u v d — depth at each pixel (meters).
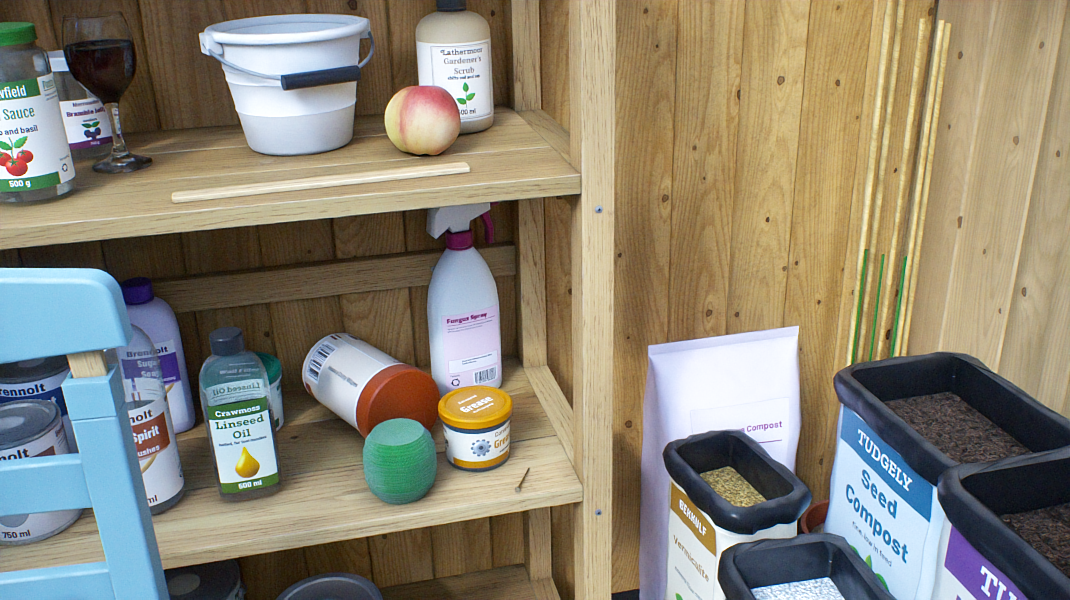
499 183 0.962
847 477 1.322
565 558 1.624
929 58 1.438
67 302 0.722
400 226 1.333
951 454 1.222
